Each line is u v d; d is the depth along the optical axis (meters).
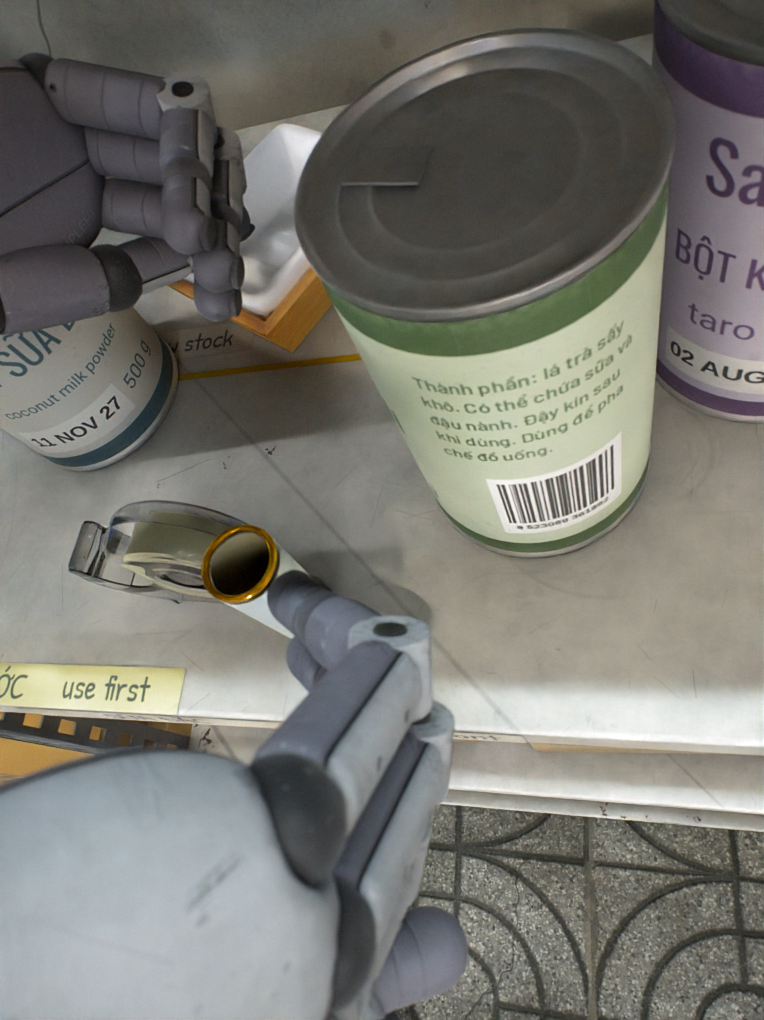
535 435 0.220
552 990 1.010
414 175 0.194
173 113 0.220
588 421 0.222
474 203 0.186
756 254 0.226
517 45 0.205
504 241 0.177
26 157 0.230
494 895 1.080
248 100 0.519
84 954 0.073
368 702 0.116
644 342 0.213
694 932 0.989
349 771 0.102
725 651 0.273
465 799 1.035
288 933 0.087
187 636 0.348
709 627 0.278
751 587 0.280
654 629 0.284
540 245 0.173
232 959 0.082
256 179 0.412
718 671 0.271
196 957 0.079
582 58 0.196
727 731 0.262
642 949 0.998
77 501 0.407
